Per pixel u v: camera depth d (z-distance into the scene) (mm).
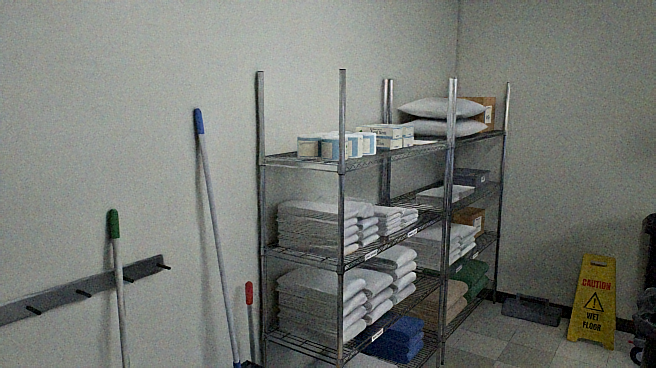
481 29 4004
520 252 4072
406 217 2680
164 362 1921
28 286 1472
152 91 1756
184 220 1933
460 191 3423
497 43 3949
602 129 3620
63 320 1570
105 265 1672
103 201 1643
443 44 3889
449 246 3115
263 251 2293
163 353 1912
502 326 3794
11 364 1454
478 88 4082
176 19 1809
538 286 4029
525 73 3863
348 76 2802
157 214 1825
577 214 3792
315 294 2237
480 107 3438
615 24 3487
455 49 4110
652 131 3451
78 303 1606
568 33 3659
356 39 2833
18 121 1404
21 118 1410
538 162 3899
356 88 2886
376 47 3030
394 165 3392
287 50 2341
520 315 3910
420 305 3324
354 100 2880
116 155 1665
